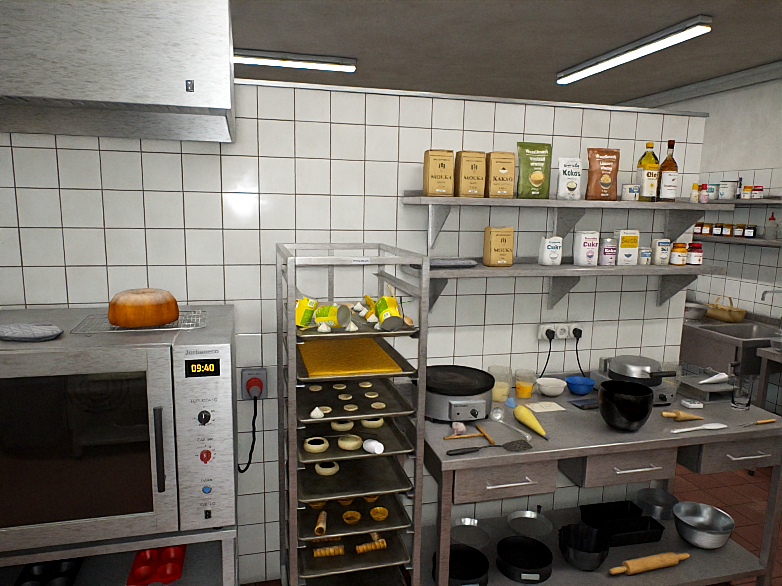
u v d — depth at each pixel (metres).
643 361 2.574
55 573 1.963
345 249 2.443
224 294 2.349
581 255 2.545
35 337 1.634
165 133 2.175
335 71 4.813
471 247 2.588
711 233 4.683
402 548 2.064
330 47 4.078
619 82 5.016
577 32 3.619
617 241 2.615
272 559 2.603
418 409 1.878
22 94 1.318
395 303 1.920
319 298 2.452
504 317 2.691
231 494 1.754
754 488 3.583
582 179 2.671
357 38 3.845
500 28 3.569
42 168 2.104
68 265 2.183
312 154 2.341
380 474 2.070
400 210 2.475
